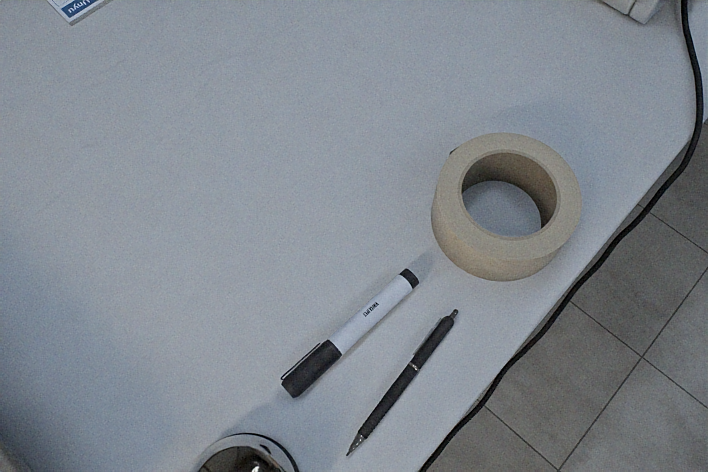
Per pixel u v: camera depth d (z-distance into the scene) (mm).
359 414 471
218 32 623
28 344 496
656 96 586
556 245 474
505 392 1259
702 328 1308
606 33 617
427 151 564
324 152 565
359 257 523
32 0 643
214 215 541
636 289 1345
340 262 522
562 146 565
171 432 468
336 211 541
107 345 495
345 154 564
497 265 482
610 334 1305
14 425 471
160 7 637
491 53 609
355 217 538
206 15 632
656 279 1353
